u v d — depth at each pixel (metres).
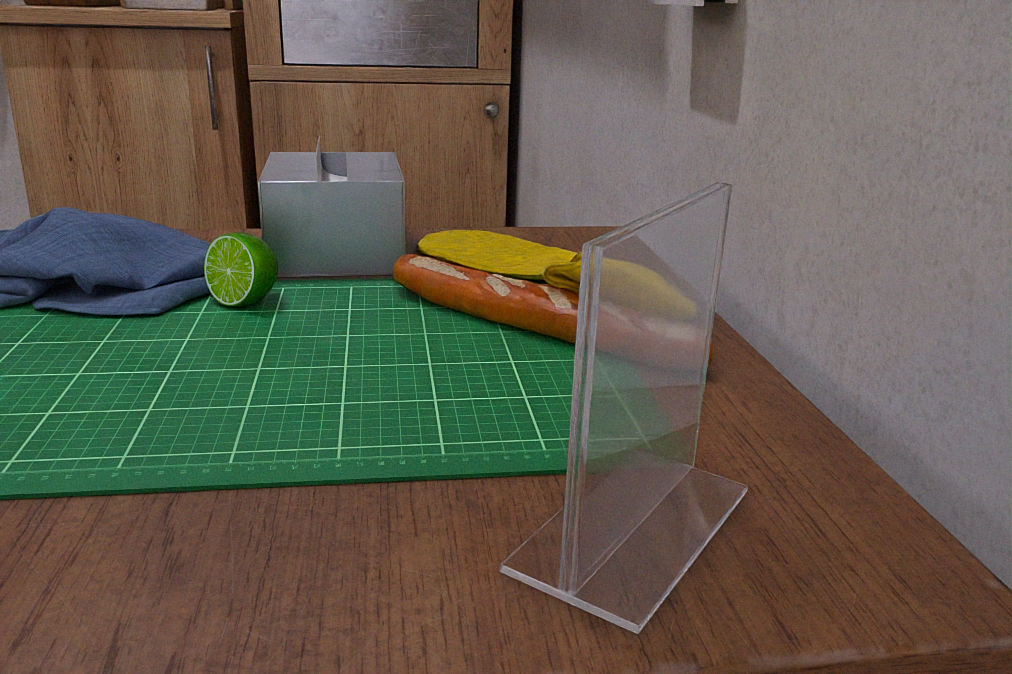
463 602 0.322
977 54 0.455
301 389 0.483
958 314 0.475
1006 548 0.443
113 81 1.814
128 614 0.311
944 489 0.491
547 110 1.605
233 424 0.443
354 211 0.667
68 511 0.370
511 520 0.373
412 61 1.838
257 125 1.838
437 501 0.385
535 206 1.752
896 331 0.533
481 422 0.452
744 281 0.754
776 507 0.388
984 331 0.455
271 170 0.689
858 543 0.364
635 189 1.067
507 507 0.382
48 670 0.285
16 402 0.459
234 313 0.593
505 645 0.301
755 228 0.729
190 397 0.470
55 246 0.613
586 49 1.297
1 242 0.712
